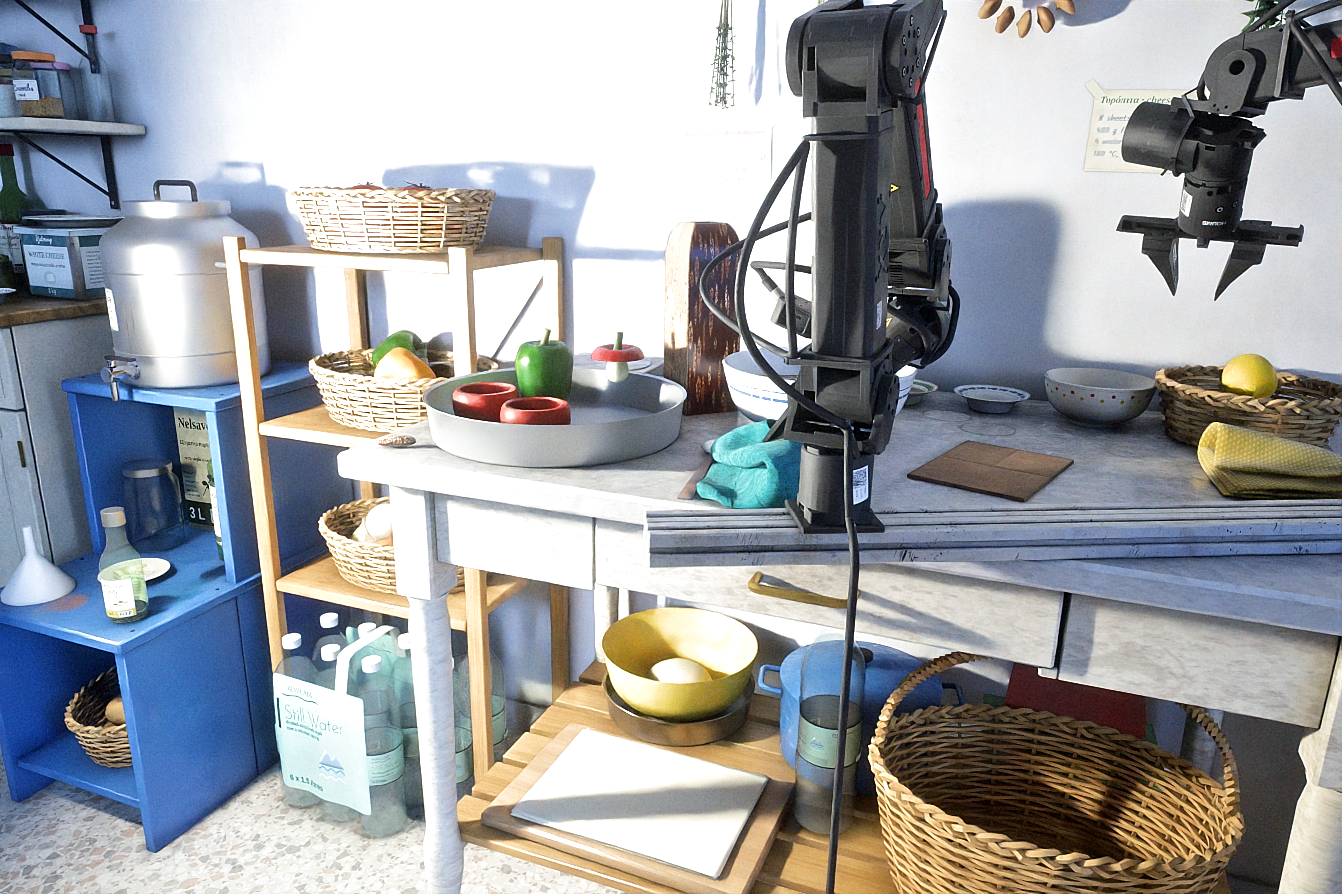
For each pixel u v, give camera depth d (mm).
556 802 1288
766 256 1491
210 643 1628
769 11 1395
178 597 1610
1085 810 1231
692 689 1424
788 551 778
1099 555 801
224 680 1668
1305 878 835
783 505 893
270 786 1747
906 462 1071
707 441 1110
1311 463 983
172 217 1601
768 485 891
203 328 1624
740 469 990
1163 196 1266
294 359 1912
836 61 660
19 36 1970
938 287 863
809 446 771
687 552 773
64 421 1809
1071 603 856
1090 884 994
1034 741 1251
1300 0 1158
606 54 1505
